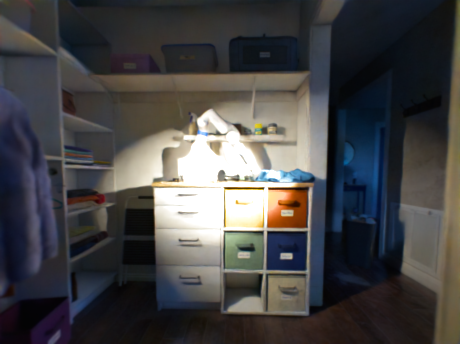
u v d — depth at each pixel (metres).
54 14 1.196
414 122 1.917
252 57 1.406
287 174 1.470
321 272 1.496
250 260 1.390
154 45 1.725
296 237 1.364
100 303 1.537
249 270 1.385
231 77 1.473
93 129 1.666
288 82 1.550
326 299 1.593
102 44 1.710
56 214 1.272
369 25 1.921
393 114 2.175
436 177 1.704
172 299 1.411
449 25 1.604
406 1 1.654
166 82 1.556
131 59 1.463
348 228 2.182
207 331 1.266
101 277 1.731
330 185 3.629
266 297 1.457
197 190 1.358
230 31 1.702
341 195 3.439
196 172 1.432
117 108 1.767
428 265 1.764
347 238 2.204
